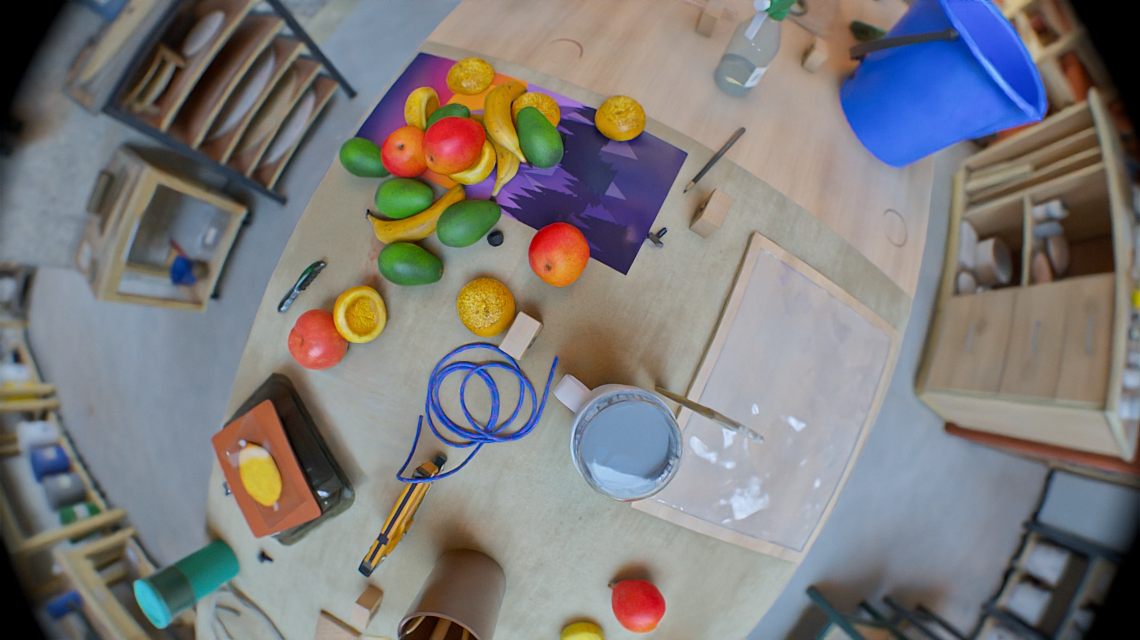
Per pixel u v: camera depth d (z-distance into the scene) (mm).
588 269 437
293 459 357
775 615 1167
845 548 1178
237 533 421
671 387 432
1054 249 685
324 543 422
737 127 446
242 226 1236
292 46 857
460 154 355
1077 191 533
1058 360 529
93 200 553
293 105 1002
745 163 444
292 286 437
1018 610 910
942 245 1233
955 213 1205
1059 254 672
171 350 1213
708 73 450
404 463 392
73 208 558
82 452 1183
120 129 617
